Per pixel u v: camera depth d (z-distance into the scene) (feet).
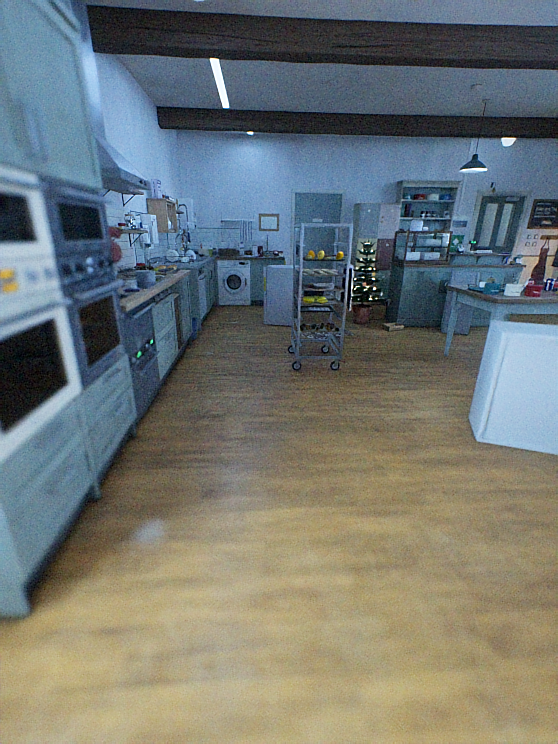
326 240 23.023
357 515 5.787
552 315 20.691
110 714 3.410
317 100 15.437
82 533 5.385
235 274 21.442
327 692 3.580
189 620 4.206
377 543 5.274
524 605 4.453
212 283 20.818
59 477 4.764
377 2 8.998
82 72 5.529
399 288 17.359
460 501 6.136
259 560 4.971
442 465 7.082
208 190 21.621
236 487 6.376
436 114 17.107
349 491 6.320
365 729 3.329
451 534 5.460
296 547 5.183
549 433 7.480
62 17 5.006
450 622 4.236
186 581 4.665
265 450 7.471
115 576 4.726
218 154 20.984
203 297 17.199
